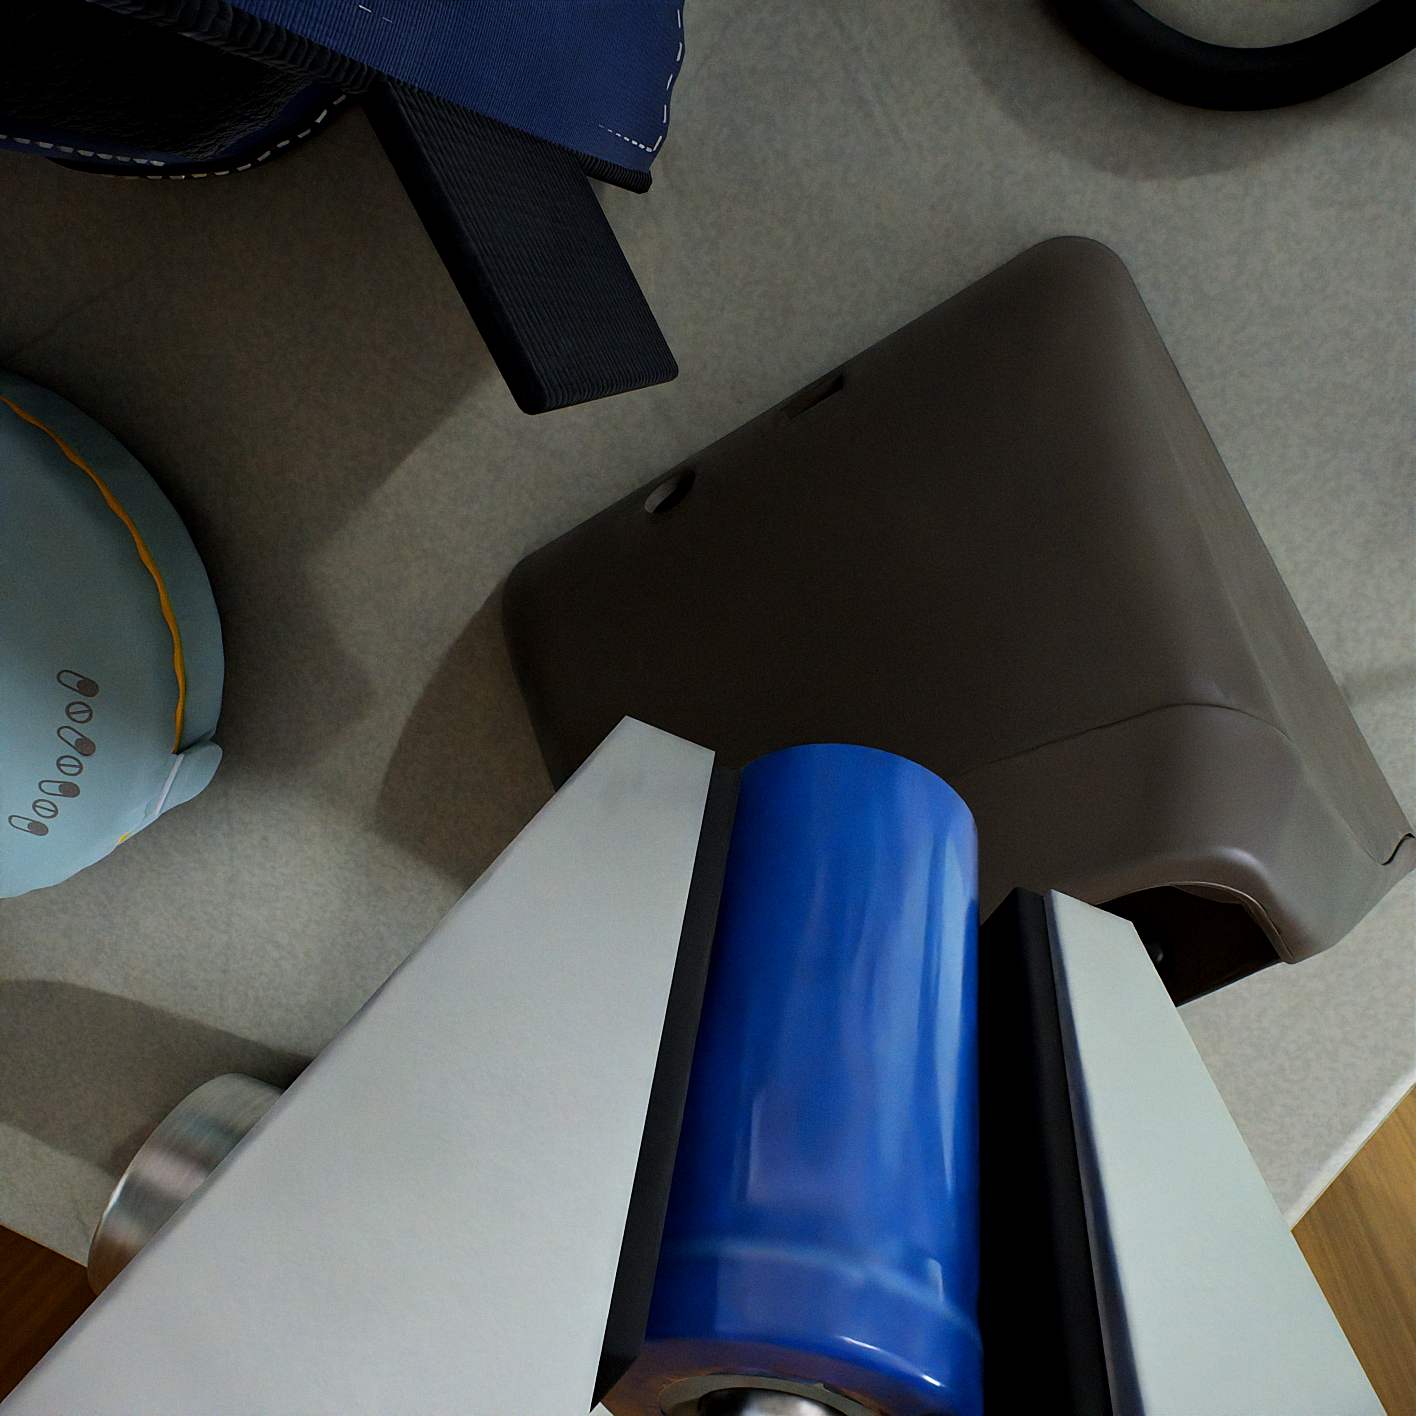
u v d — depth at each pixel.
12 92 0.135
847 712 0.143
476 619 0.207
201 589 0.204
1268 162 0.164
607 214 0.182
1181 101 0.160
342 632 0.213
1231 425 0.174
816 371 0.183
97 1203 0.270
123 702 0.192
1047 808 0.125
